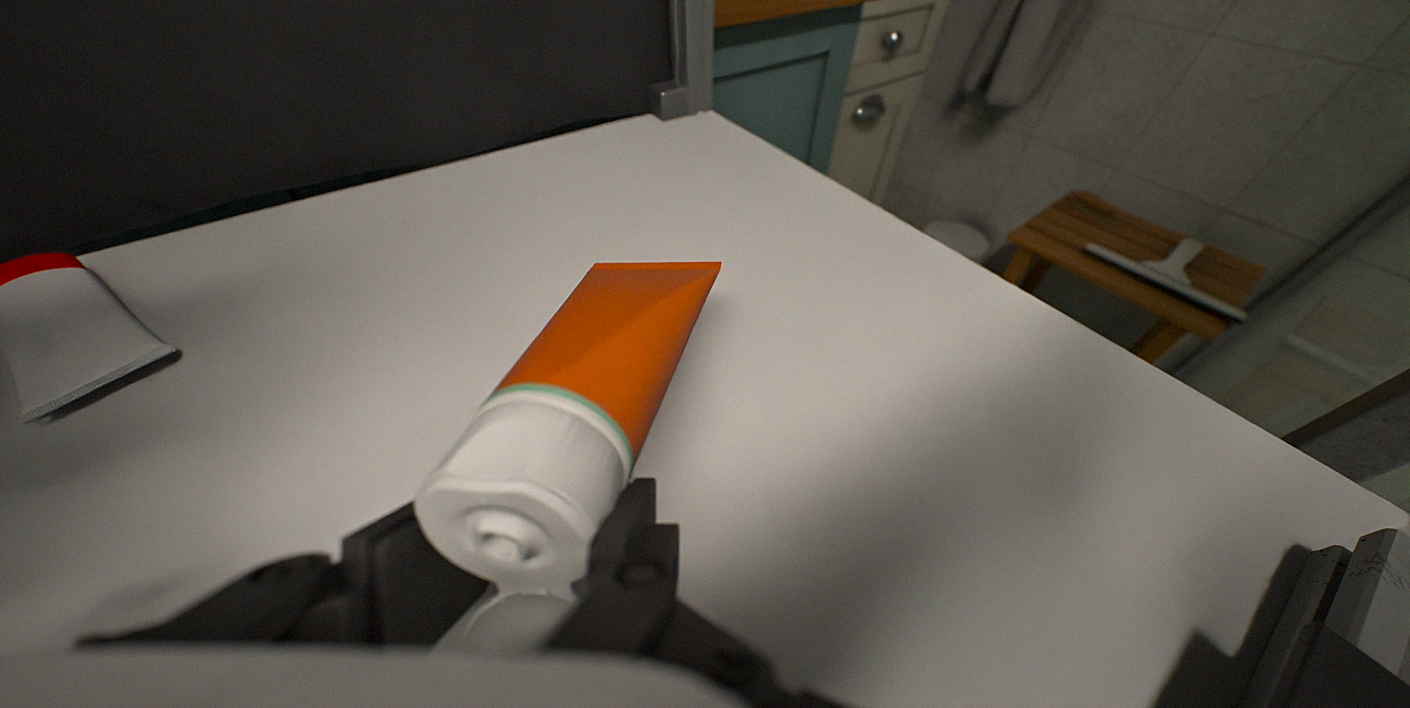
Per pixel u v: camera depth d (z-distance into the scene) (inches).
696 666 2.41
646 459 8.06
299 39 11.98
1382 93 27.56
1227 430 8.71
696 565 6.90
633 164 15.36
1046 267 43.80
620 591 2.74
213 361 9.35
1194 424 8.79
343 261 11.60
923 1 35.03
